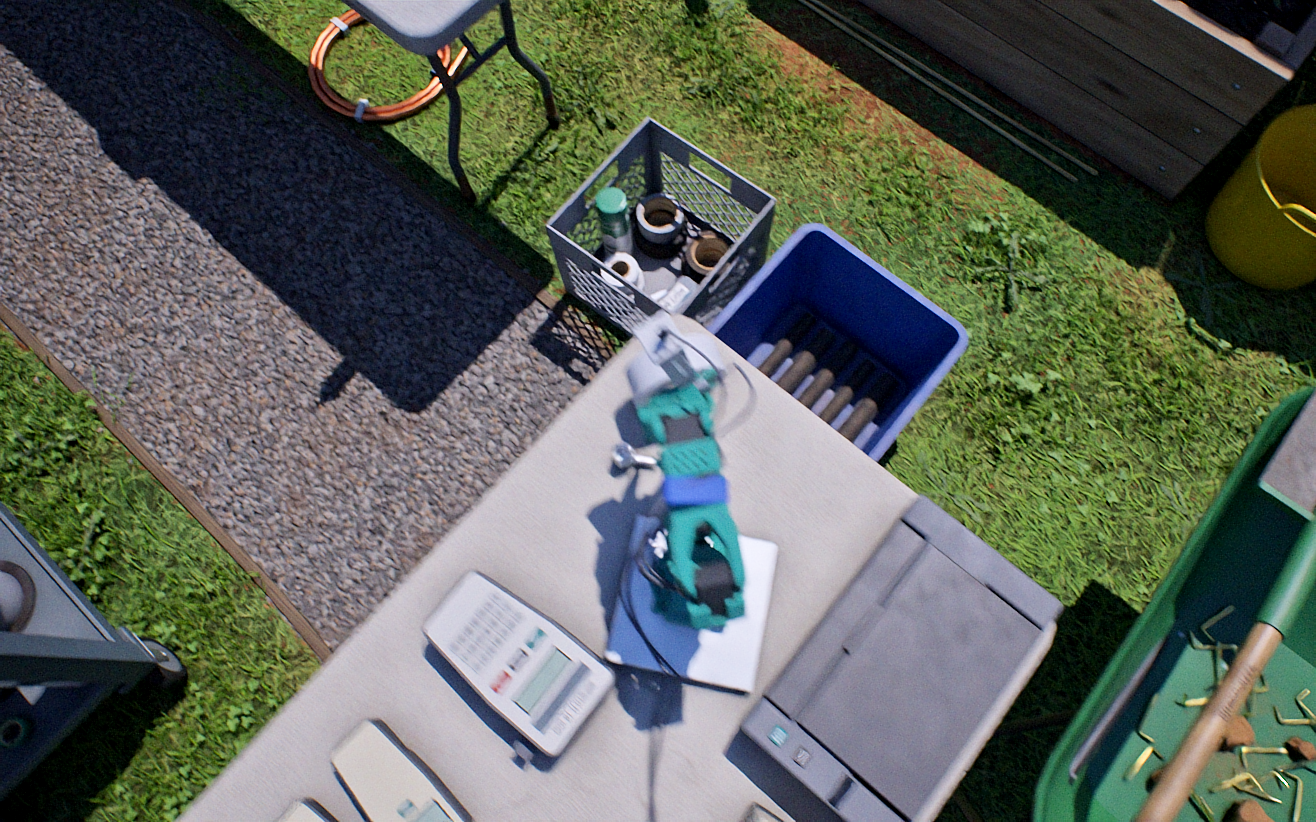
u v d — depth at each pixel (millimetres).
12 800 1521
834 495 967
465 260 1909
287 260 1914
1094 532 1697
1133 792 1227
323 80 2057
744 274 1804
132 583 1661
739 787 861
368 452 1759
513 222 1944
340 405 1788
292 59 2102
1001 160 2002
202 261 1905
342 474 1742
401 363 1827
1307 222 1938
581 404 1005
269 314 1865
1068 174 1973
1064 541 1689
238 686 1587
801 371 1767
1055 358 1823
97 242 1928
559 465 979
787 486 970
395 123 2038
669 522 802
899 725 815
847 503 964
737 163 1999
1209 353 1833
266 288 1890
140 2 2170
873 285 1624
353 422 1781
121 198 1971
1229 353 1833
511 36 1688
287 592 1659
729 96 2066
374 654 906
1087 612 1643
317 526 1705
